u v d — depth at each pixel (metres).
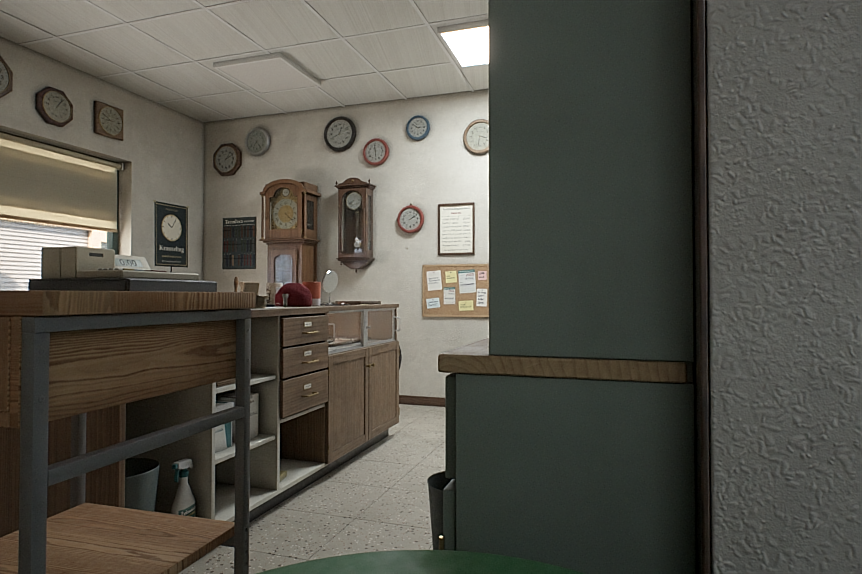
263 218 5.168
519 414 0.709
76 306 0.792
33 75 4.031
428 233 4.934
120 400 0.912
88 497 1.729
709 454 0.606
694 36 0.636
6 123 3.849
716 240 0.606
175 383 1.034
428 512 2.495
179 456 2.133
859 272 0.564
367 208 4.993
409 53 4.078
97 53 4.082
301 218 5.036
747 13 0.600
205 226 5.690
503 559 0.500
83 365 0.845
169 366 1.019
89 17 3.552
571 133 0.695
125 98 4.793
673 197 0.657
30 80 4.010
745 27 0.601
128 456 0.897
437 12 3.489
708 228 0.611
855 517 0.561
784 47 0.589
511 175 0.718
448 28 3.653
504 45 0.724
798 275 0.581
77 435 1.322
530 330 0.706
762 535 0.587
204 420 1.075
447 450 0.752
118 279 1.743
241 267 5.539
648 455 0.660
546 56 0.707
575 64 0.695
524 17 0.716
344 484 2.864
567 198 0.695
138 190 4.919
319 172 5.289
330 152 5.256
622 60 0.678
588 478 0.681
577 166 0.692
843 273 0.568
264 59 4.094
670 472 0.652
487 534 0.719
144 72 4.430
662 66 0.663
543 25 0.709
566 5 0.700
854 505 0.562
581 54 0.693
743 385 0.595
